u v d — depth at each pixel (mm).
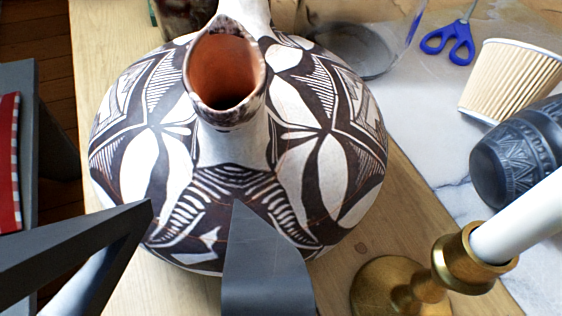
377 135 242
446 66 483
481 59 375
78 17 526
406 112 426
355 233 330
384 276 294
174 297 290
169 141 207
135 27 516
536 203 138
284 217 197
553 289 302
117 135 221
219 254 198
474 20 556
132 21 525
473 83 377
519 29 545
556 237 332
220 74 168
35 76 906
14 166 693
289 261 79
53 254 89
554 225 136
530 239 148
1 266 77
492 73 357
